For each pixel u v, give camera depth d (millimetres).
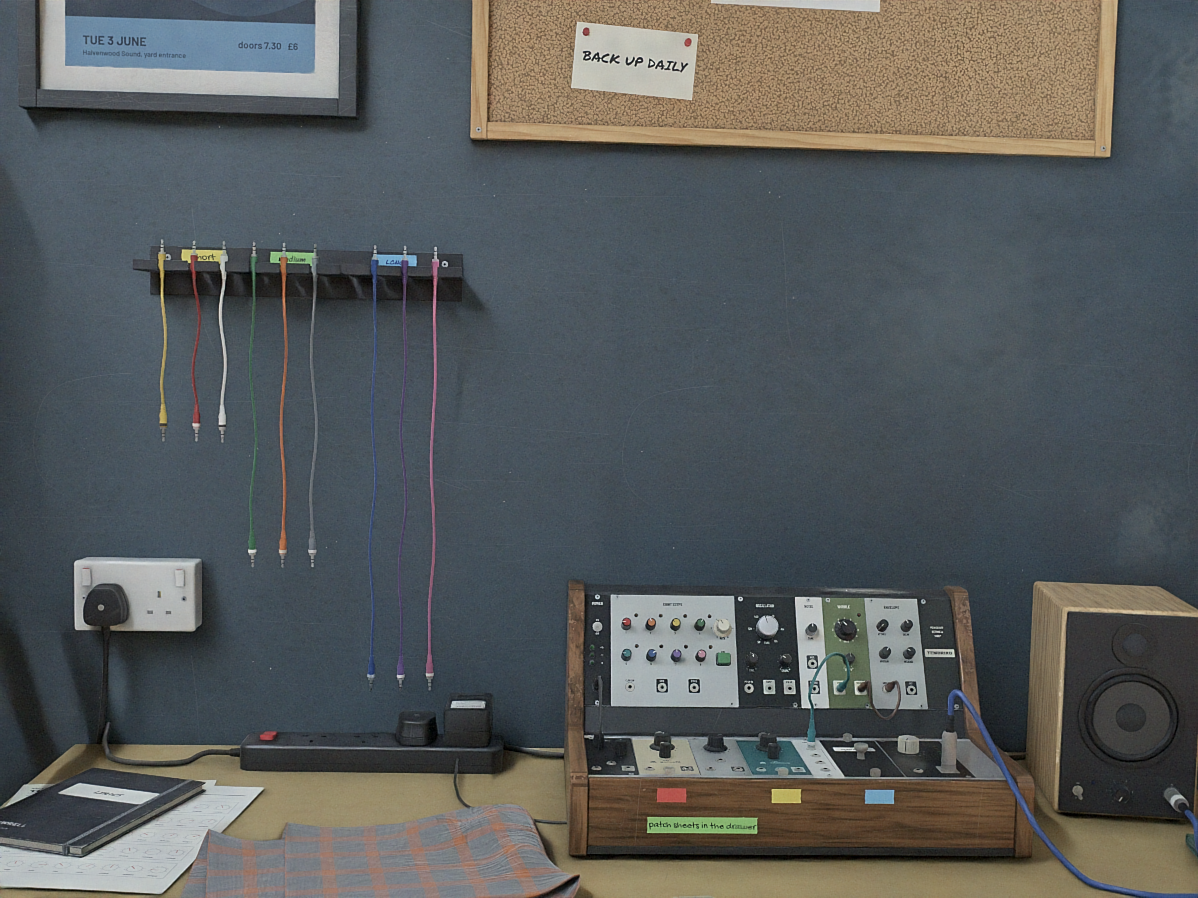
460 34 1639
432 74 1641
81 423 1652
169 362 1651
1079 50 1663
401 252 1652
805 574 1706
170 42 1612
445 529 1681
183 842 1328
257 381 1658
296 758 1565
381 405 1667
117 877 1236
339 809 1442
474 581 1687
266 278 1646
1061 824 1446
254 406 1607
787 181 1669
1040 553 1718
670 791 1307
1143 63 1679
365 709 1693
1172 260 1698
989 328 1694
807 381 1688
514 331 1667
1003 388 1700
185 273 1642
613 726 1470
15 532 1657
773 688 1492
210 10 1612
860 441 1697
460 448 1675
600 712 1405
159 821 1386
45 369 1645
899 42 1653
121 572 1626
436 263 1604
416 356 1664
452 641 1692
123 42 1610
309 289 1650
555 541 1688
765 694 1489
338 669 1688
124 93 1603
